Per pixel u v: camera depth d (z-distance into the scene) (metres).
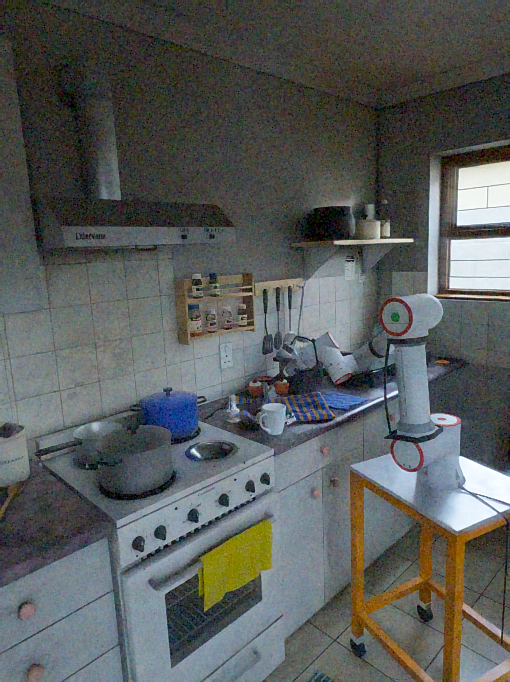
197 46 1.959
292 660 1.834
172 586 1.350
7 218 1.238
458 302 2.748
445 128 2.649
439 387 2.915
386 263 3.046
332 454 1.945
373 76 2.563
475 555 2.399
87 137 1.531
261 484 1.605
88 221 1.254
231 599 1.740
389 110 2.870
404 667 1.574
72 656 1.216
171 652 1.506
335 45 2.148
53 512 1.293
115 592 1.308
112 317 1.820
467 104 2.546
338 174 2.712
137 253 1.867
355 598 1.785
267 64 2.231
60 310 1.678
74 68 1.512
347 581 2.126
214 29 1.934
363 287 3.007
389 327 1.425
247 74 2.169
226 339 2.238
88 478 1.473
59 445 1.450
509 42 2.201
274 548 1.653
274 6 1.781
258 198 2.293
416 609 2.062
